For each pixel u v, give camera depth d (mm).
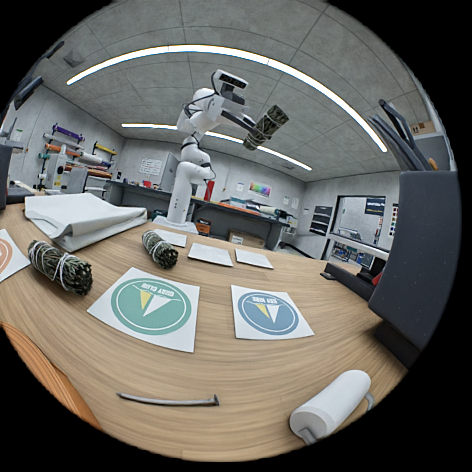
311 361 67
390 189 1294
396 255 72
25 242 60
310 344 91
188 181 627
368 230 4581
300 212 4892
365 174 2021
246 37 513
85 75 621
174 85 1491
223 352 85
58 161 990
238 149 3922
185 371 59
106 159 3618
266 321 134
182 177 609
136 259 200
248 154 4105
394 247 79
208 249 337
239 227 1892
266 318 140
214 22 340
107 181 1363
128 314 94
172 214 635
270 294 199
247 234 1755
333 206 3178
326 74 613
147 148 4369
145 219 418
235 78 222
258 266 310
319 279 291
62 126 1291
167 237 338
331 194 3317
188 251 305
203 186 4677
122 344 61
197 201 1461
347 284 248
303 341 98
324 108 1167
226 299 170
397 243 75
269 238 1880
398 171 1018
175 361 66
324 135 1763
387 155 1018
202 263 265
